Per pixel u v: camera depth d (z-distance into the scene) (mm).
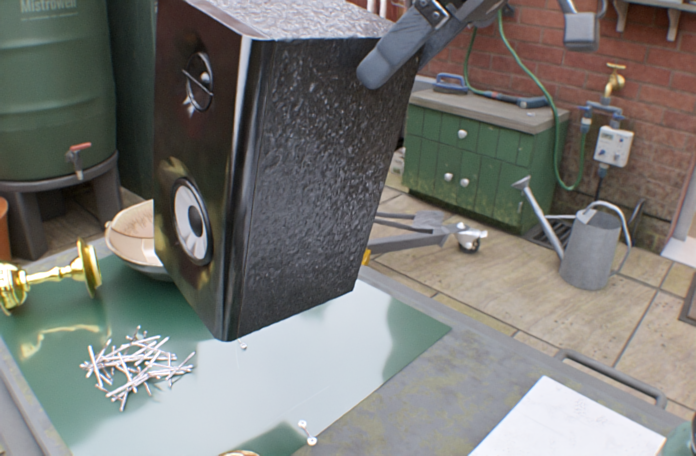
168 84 358
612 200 2113
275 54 279
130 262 647
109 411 496
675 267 1932
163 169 405
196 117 345
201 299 405
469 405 535
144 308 659
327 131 341
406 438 492
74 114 1617
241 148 305
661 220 1991
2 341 576
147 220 795
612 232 1675
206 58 317
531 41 2130
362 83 336
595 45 270
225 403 521
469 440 491
